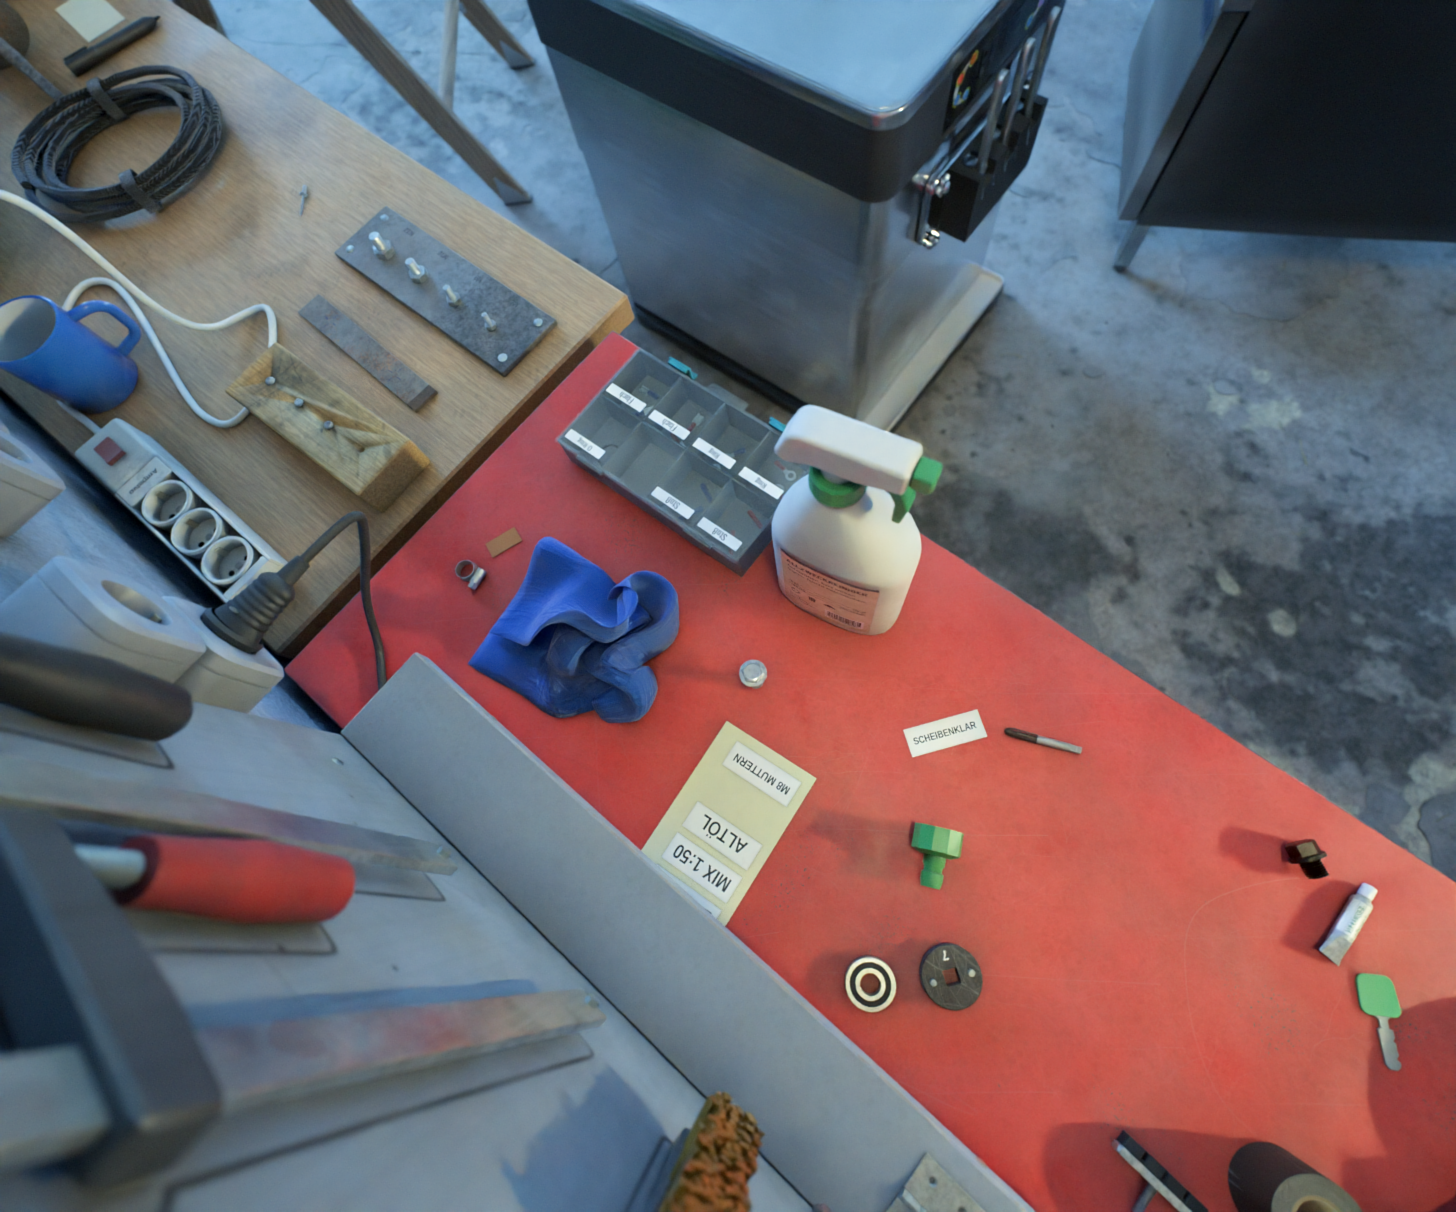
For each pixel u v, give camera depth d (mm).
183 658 452
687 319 1726
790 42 979
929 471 400
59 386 775
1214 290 1753
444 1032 292
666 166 1296
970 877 570
